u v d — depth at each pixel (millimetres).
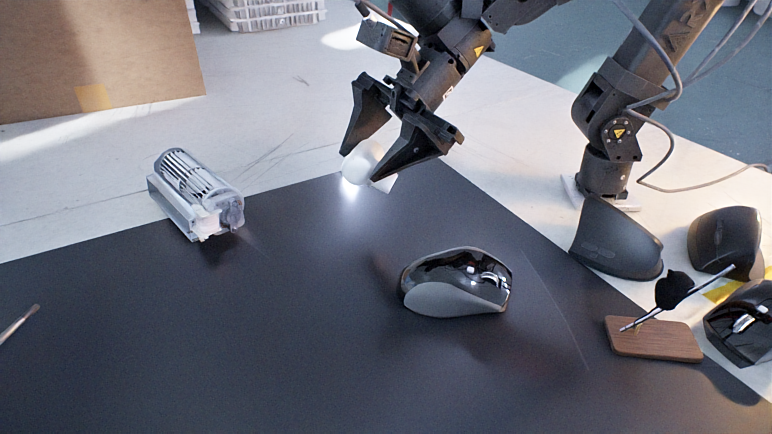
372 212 618
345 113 889
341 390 403
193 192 638
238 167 727
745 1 5052
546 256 544
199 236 538
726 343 427
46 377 415
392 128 834
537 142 787
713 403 391
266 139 802
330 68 1102
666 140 790
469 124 846
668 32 511
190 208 572
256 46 1252
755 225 497
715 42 3804
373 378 412
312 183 678
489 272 473
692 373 414
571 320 465
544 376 413
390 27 449
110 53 866
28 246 570
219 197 547
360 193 655
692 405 389
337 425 377
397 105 525
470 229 587
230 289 503
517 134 812
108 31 847
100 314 475
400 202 637
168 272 525
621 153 574
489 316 470
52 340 448
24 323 466
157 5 857
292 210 623
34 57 824
